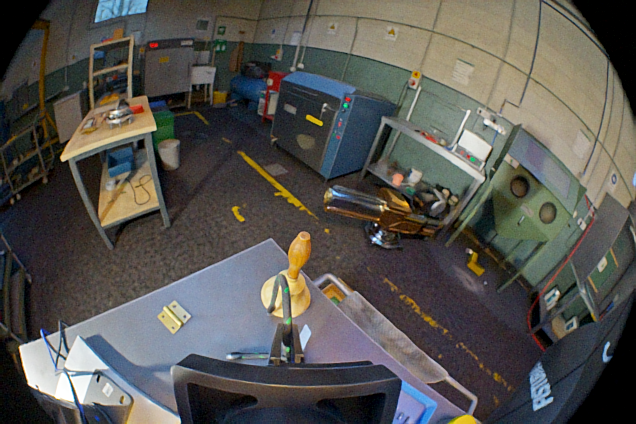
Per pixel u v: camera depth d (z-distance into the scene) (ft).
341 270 4.716
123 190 3.771
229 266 1.147
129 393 0.383
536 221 3.606
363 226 6.119
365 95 6.068
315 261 4.760
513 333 3.644
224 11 9.155
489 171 5.754
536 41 2.096
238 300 1.002
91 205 2.546
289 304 0.532
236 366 0.237
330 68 9.219
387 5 5.660
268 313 0.940
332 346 0.916
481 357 3.137
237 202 5.671
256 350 0.821
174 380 0.179
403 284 4.727
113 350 0.527
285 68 11.338
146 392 0.459
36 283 1.470
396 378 0.213
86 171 4.810
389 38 6.504
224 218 5.100
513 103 4.123
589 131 1.790
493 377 2.595
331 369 0.259
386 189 5.127
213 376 0.193
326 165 6.796
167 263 3.687
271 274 1.180
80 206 3.717
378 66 7.498
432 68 5.950
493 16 2.932
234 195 5.866
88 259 2.867
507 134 4.839
